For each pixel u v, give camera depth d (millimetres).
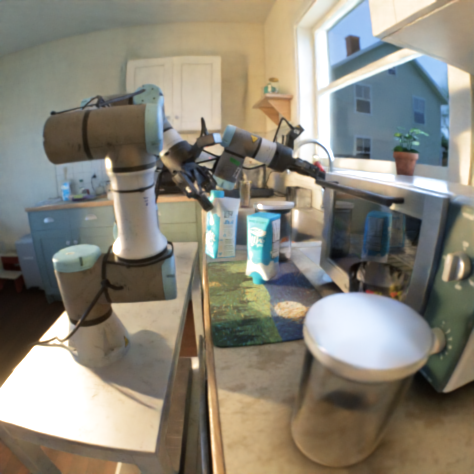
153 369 424
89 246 439
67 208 1857
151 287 412
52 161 316
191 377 1109
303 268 677
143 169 348
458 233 222
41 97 2077
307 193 1471
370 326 189
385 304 218
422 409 234
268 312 480
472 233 202
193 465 703
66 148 305
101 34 1993
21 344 1482
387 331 180
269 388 307
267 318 461
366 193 340
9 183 2257
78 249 422
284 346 389
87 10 1571
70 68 2046
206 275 647
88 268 393
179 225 2027
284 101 1725
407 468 168
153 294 419
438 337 232
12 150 2170
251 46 2223
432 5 219
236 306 503
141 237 388
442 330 238
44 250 1942
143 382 391
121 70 2140
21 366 374
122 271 402
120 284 401
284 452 214
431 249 263
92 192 2427
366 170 1117
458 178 503
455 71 441
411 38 326
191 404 985
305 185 1597
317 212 1343
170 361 448
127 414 322
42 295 2204
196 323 1204
